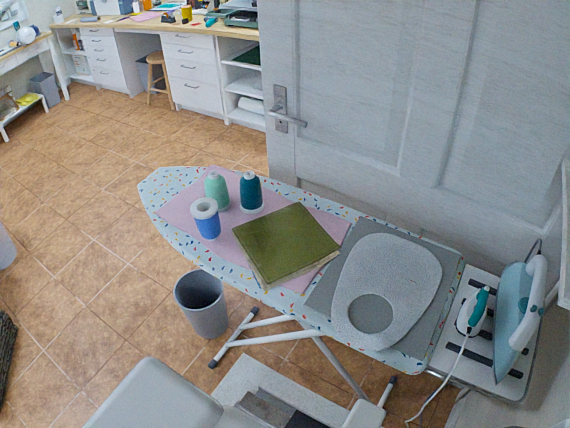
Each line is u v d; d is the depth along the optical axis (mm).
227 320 1673
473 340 709
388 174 982
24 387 1425
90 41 3101
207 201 859
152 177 1108
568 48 523
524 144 704
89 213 2252
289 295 808
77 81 3830
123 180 2469
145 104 3239
